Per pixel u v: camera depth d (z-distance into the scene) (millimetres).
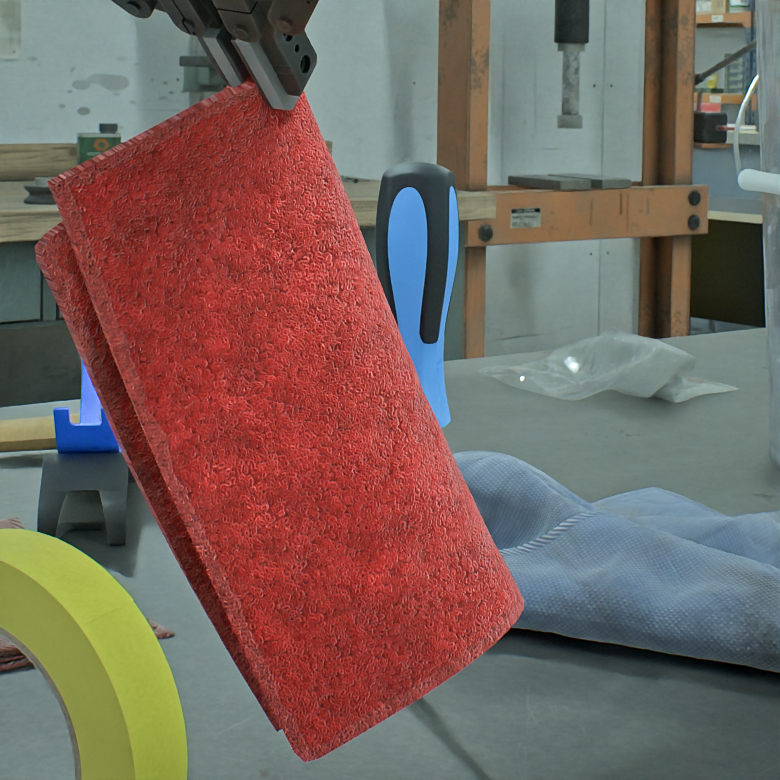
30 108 3181
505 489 768
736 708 623
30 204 2560
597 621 677
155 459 509
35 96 3186
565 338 3985
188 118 471
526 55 3872
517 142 3870
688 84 3613
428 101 3718
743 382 1309
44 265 459
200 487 486
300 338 495
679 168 3610
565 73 3483
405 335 611
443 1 3347
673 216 3557
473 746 584
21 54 3166
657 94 3716
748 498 941
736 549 790
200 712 611
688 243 3638
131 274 474
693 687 644
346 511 496
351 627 496
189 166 476
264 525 490
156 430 482
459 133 3297
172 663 662
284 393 493
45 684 637
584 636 683
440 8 3358
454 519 512
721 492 954
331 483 495
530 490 759
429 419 516
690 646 661
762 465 1023
